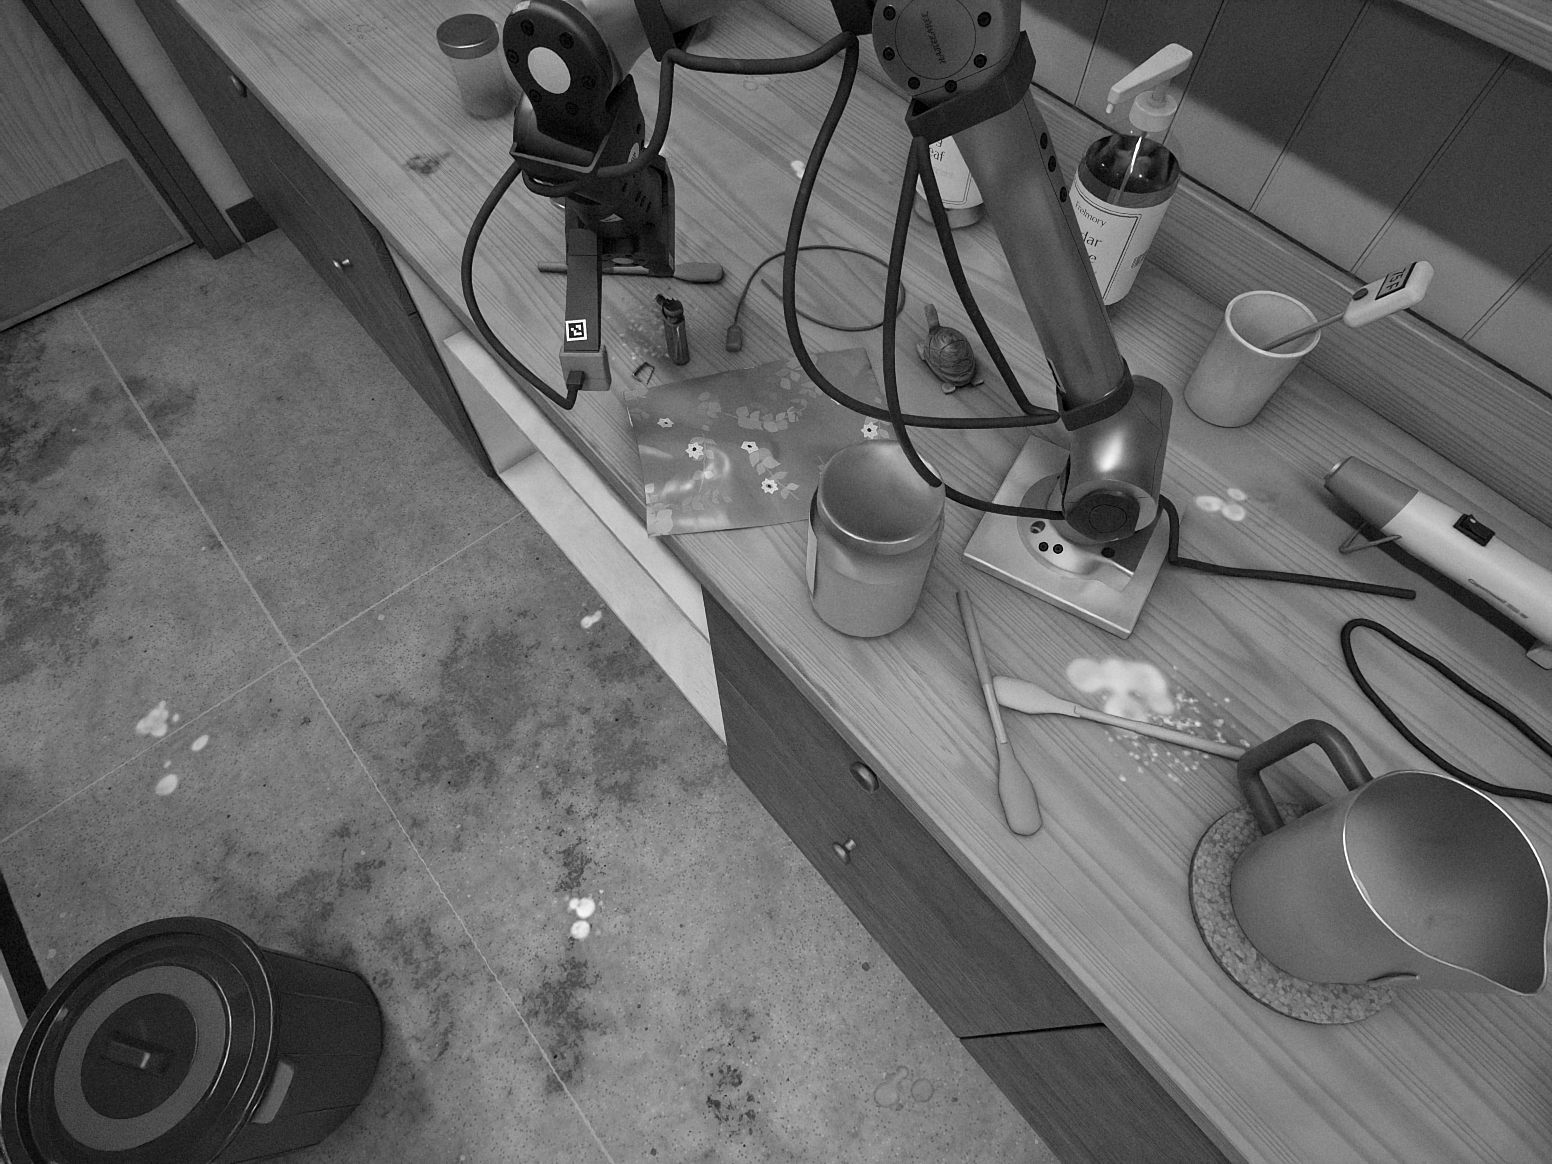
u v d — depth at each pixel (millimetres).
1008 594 741
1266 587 743
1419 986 508
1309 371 858
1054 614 732
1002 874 631
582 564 1674
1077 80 893
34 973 1441
